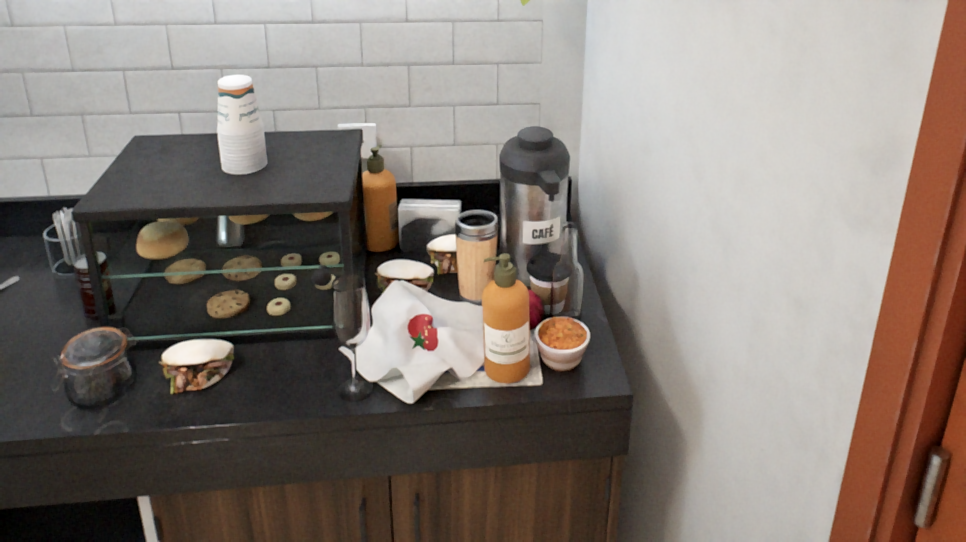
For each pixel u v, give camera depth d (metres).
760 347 1.295
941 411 1.001
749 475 1.368
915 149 0.934
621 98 1.662
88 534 1.597
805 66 1.118
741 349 1.347
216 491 1.348
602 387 1.366
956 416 0.989
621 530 1.919
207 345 1.341
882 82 0.988
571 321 1.431
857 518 1.100
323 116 1.781
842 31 1.043
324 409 1.301
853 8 1.020
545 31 1.777
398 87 1.779
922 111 0.935
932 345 0.958
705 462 1.504
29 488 1.258
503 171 1.547
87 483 1.269
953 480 1.004
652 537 1.760
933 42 0.910
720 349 1.410
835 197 1.090
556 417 1.347
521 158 1.515
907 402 1.006
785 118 1.171
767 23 1.186
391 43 1.740
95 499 1.282
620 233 1.739
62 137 1.720
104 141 1.735
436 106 1.808
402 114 1.804
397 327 1.431
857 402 1.095
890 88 0.977
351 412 1.296
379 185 1.690
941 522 1.030
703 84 1.366
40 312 1.517
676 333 1.553
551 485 1.444
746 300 1.317
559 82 1.826
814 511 1.211
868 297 1.052
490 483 1.423
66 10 1.625
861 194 1.043
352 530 1.420
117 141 1.739
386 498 1.403
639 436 1.764
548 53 1.797
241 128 1.415
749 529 1.387
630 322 1.742
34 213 1.749
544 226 1.559
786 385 1.241
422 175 1.866
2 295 1.563
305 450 1.302
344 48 1.730
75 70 1.671
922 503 1.026
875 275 1.036
